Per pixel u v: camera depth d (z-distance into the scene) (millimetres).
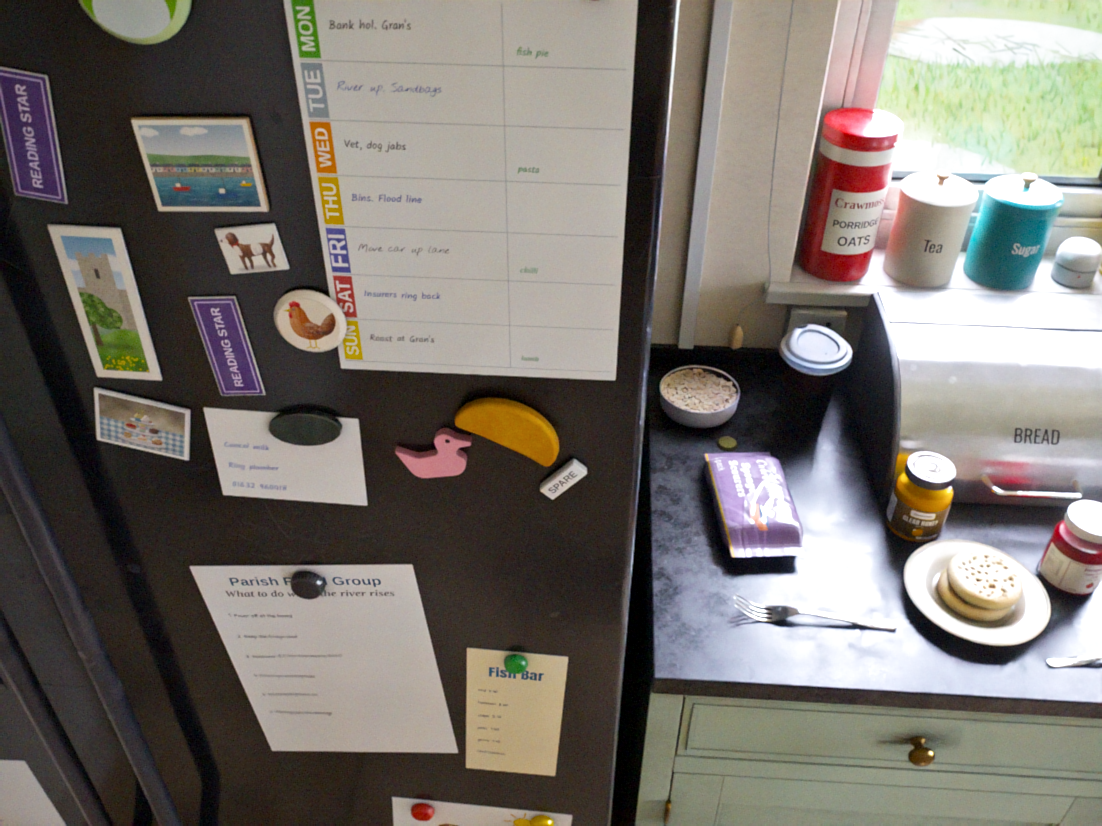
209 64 604
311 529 857
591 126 613
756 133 1357
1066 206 1531
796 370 1396
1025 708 1093
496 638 934
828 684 1097
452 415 766
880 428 1343
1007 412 1286
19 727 1084
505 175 637
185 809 1172
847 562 1245
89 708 1052
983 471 1299
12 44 604
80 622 869
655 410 1490
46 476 837
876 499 1338
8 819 1214
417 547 862
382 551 868
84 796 1056
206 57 601
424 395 756
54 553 818
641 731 1285
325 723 1039
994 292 1477
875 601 1194
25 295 721
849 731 1177
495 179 639
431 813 1123
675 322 1558
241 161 637
